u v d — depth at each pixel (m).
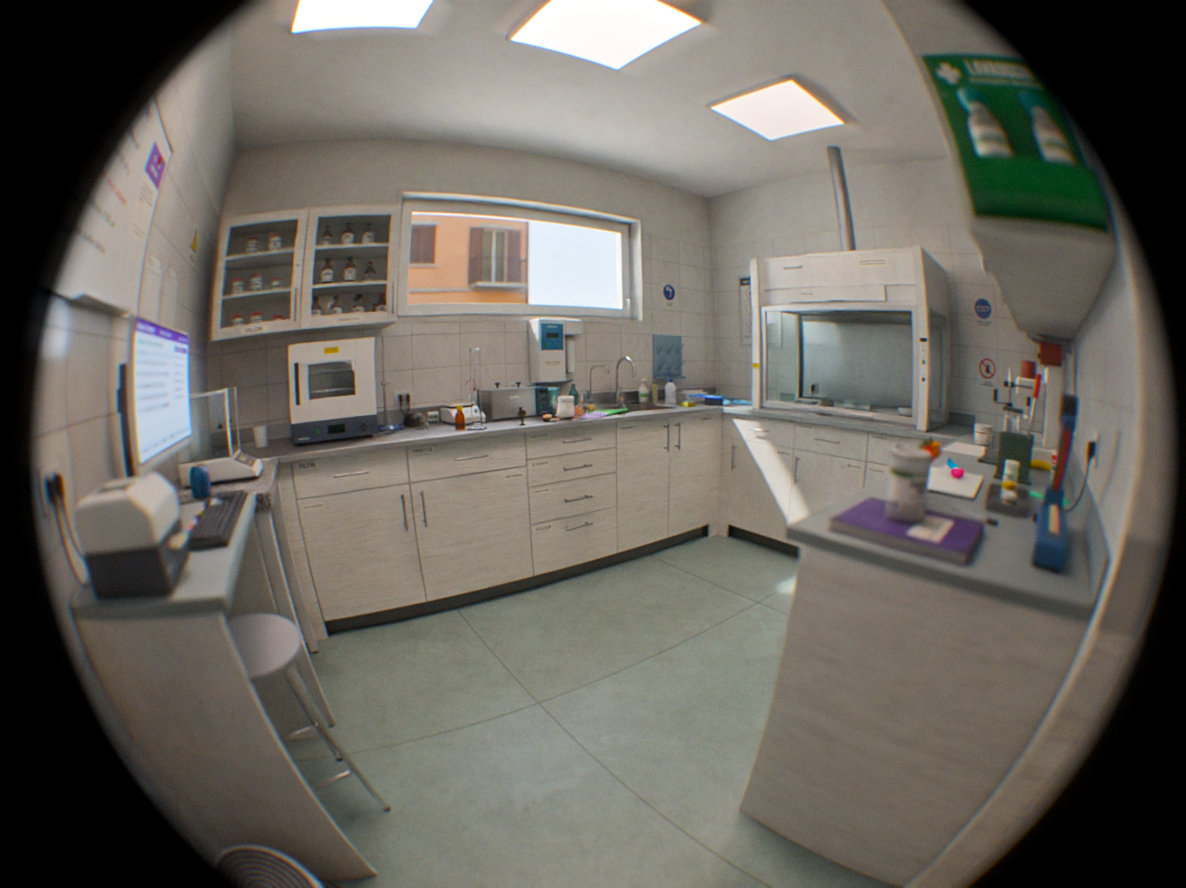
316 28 0.850
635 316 3.559
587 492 2.614
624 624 2.174
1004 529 0.705
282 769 0.555
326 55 1.107
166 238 0.886
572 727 1.450
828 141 2.252
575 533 2.605
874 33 0.982
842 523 0.804
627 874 0.800
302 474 1.728
